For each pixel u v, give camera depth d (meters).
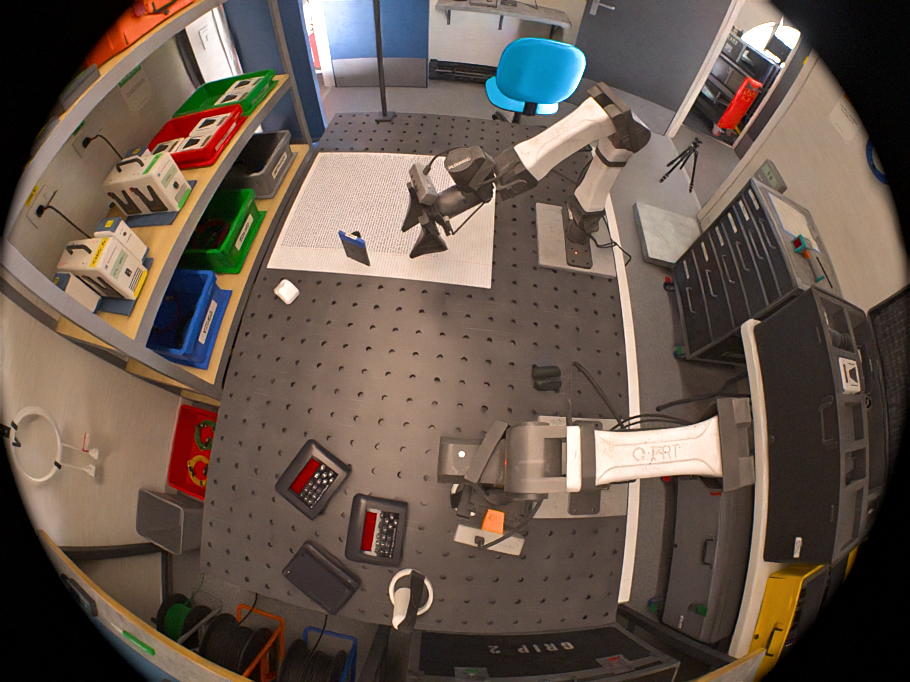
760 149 1.362
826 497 0.466
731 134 2.698
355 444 0.697
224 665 0.698
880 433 0.493
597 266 0.864
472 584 0.588
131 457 0.987
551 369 0.741
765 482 0.726
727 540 0.862
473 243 0.884
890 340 0.521
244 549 0.575
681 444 0.283
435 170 0.983
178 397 1.340
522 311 0.819
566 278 0.861
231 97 0.894
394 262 0.851
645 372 1.635
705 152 2.515
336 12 1.781
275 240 0.865
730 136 2.728
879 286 0.635
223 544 0.572
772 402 0.780
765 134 1.273
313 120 1.635
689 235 1.925
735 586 0.779
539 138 0.560
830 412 0.531
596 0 1.574
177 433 1.255
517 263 0.869
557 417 0.713
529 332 0.800
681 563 1.067
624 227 1.992
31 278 0.280
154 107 0.824
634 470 0.291
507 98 1.738
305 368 0.739
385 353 0.763
